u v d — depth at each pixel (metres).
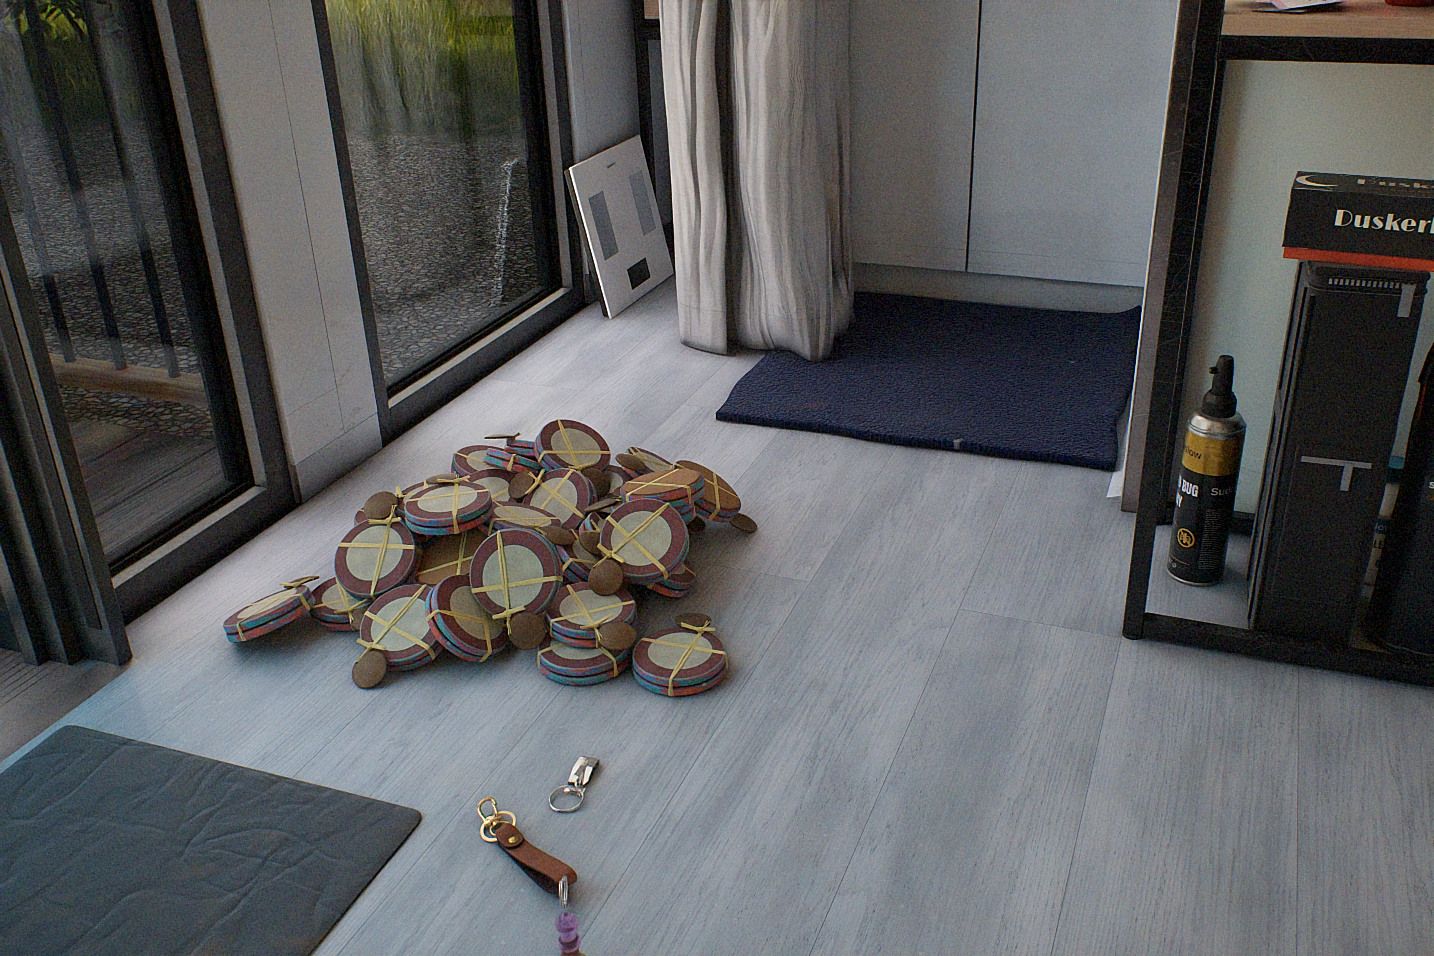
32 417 1.335
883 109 2.367
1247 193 1.497
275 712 1.379
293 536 1.728
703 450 1.927
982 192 2.362
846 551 1.646
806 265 2.132
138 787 1.269
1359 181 1.248
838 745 1.300
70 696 1.412
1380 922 1.073
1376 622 1.413
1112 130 2.234
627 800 1.236
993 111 2.295
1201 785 1.230
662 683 1.376
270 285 1.692
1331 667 1.376
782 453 1.909
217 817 1.226
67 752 1.323
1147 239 2.288
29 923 1.113
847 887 1.126
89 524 1.392
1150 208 2.264
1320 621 1.391
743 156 2.099
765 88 2.025
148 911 1.121
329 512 1.787
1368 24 1.119
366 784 1.269
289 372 1.749
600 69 2.448
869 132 2.394
